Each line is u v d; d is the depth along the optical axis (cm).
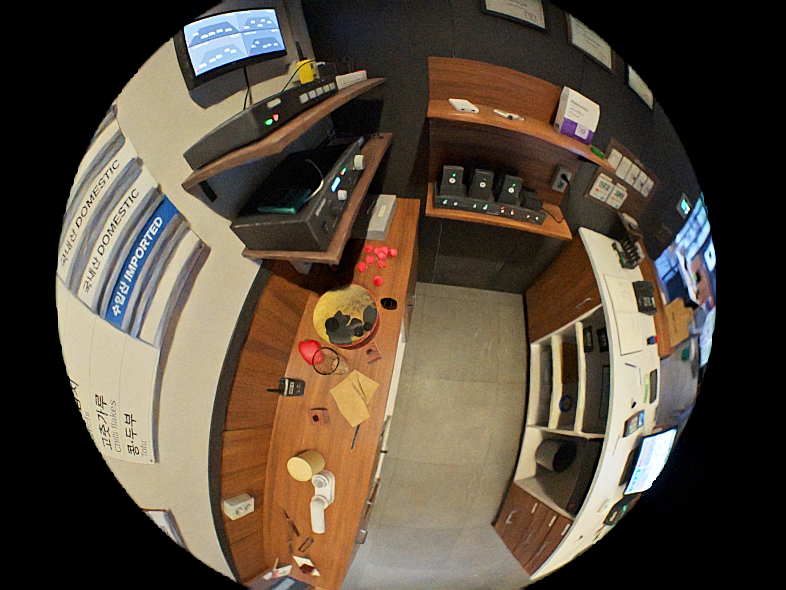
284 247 37.2
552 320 103.4
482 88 42.1
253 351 47.9
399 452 114.0
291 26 18.8
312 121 20.4
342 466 46.6
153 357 17.8
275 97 15.5
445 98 50.0
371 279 76.8
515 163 65.1
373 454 48.3
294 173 38.6
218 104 20.2
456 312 159.2
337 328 57.9
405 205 94.6
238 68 17.0
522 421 110.2
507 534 42.6
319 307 62.9
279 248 37.8
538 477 73.7
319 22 22.8
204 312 32.0
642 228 50.9
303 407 56.8
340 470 45.9
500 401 121.5
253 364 47.7
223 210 33.4
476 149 65.9
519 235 102.0
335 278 78.8
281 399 58.4
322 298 64.5
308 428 53.3
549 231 67.2
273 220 31.0
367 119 64.3
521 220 70.0
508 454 99.7
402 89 50.6
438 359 143.7
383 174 89.0
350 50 36.5
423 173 84.4
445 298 166.0
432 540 67.7
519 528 39.2
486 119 38.9
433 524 77.8
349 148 41.1
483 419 117.5
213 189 29.2
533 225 69.3
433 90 48.2
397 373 132.9
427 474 103.0
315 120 21.0
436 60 36.8
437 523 77.9
